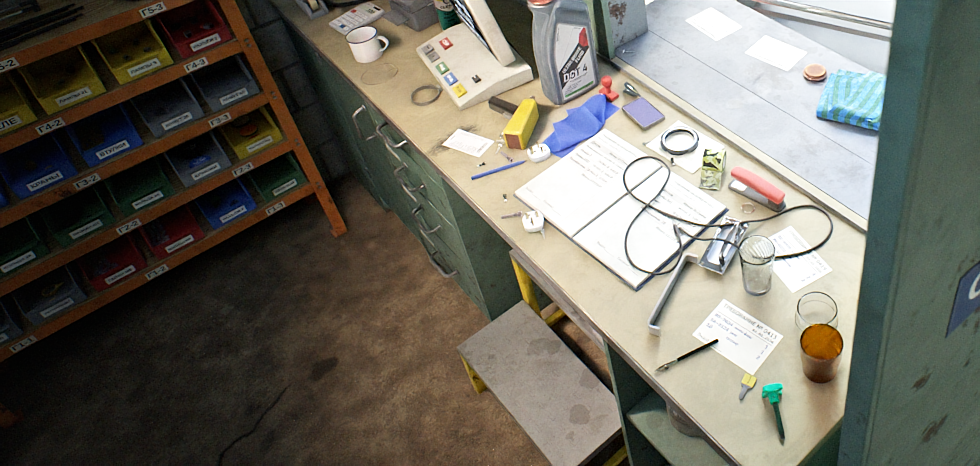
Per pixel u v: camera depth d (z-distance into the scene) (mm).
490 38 2119
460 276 2650
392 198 2915
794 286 1681
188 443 2451
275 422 2494
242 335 2750
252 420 2502
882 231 750
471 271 2477
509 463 2363
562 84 2137
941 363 1033
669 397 1498
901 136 668
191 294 2897
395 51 2414
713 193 1901
